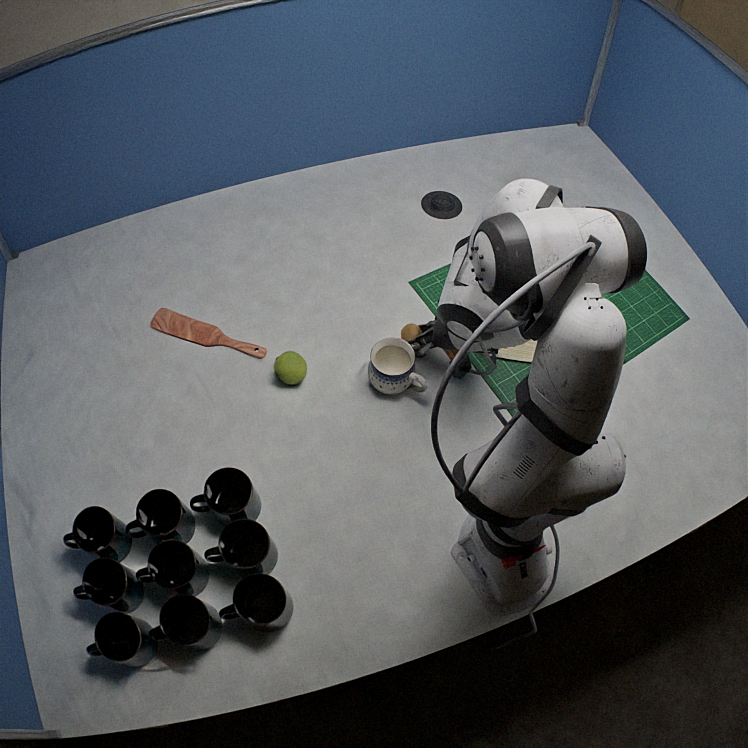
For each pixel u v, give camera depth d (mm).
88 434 1209
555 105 1734
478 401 1264
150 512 1099
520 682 1566
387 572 1069
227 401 1259
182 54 1224
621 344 611
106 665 946
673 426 1228
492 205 744
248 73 1335
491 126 1741
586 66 1621
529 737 1467
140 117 1324
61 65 1113
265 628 963
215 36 1215
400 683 1576
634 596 1696
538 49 1524
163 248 1496
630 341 1347
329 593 1046
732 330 1375
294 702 1539
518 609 1017
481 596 1033
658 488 1149
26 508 1109
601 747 1428
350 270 1453
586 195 1626
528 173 1667
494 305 1019
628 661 1578
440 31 1394
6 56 1127
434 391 1276
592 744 1436
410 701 1545
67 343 1336
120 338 1344
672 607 1664
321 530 1113
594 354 605
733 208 1309
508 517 782
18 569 1034
